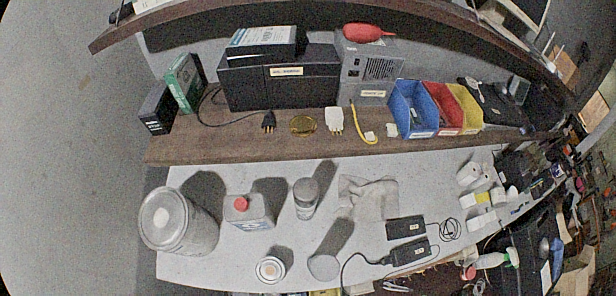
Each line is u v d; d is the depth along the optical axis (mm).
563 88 350
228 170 615
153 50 414
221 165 623
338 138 470
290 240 508
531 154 726
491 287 496
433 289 555
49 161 115
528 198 580
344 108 528
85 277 133
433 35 483
